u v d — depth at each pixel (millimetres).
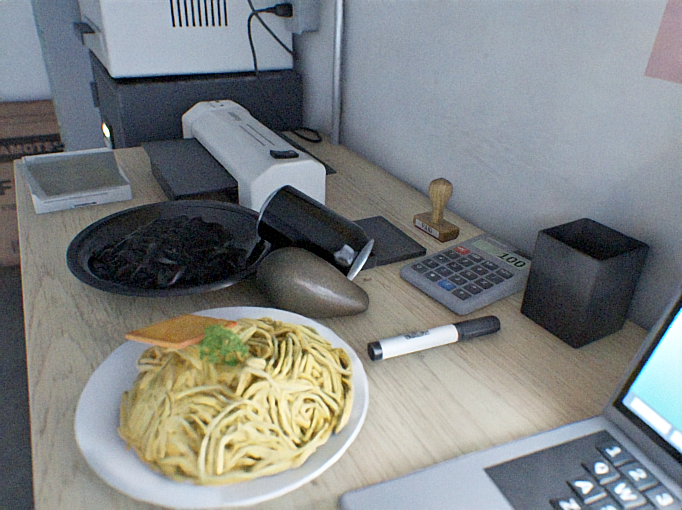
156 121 1048
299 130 1142
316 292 532
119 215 678
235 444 375
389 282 631
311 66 1131
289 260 532
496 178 720
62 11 1270
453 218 790
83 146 1412
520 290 626
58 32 1283
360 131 1007
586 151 593
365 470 402
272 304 542
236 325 460
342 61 1002
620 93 547
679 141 506
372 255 659
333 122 1047
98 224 654
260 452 380
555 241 525
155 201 804
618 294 529
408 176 898
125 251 590
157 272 560
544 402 470
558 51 600
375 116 951
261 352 448
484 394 476
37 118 1934
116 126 1129
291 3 1049
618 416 427
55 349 508
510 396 475
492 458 396
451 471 385
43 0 1245
